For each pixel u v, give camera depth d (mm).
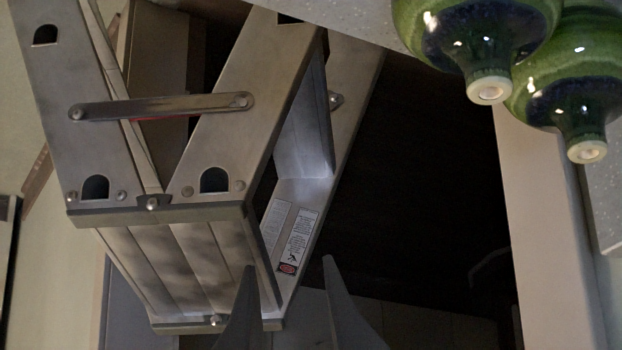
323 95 1199
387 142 2369
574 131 431
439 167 2500
